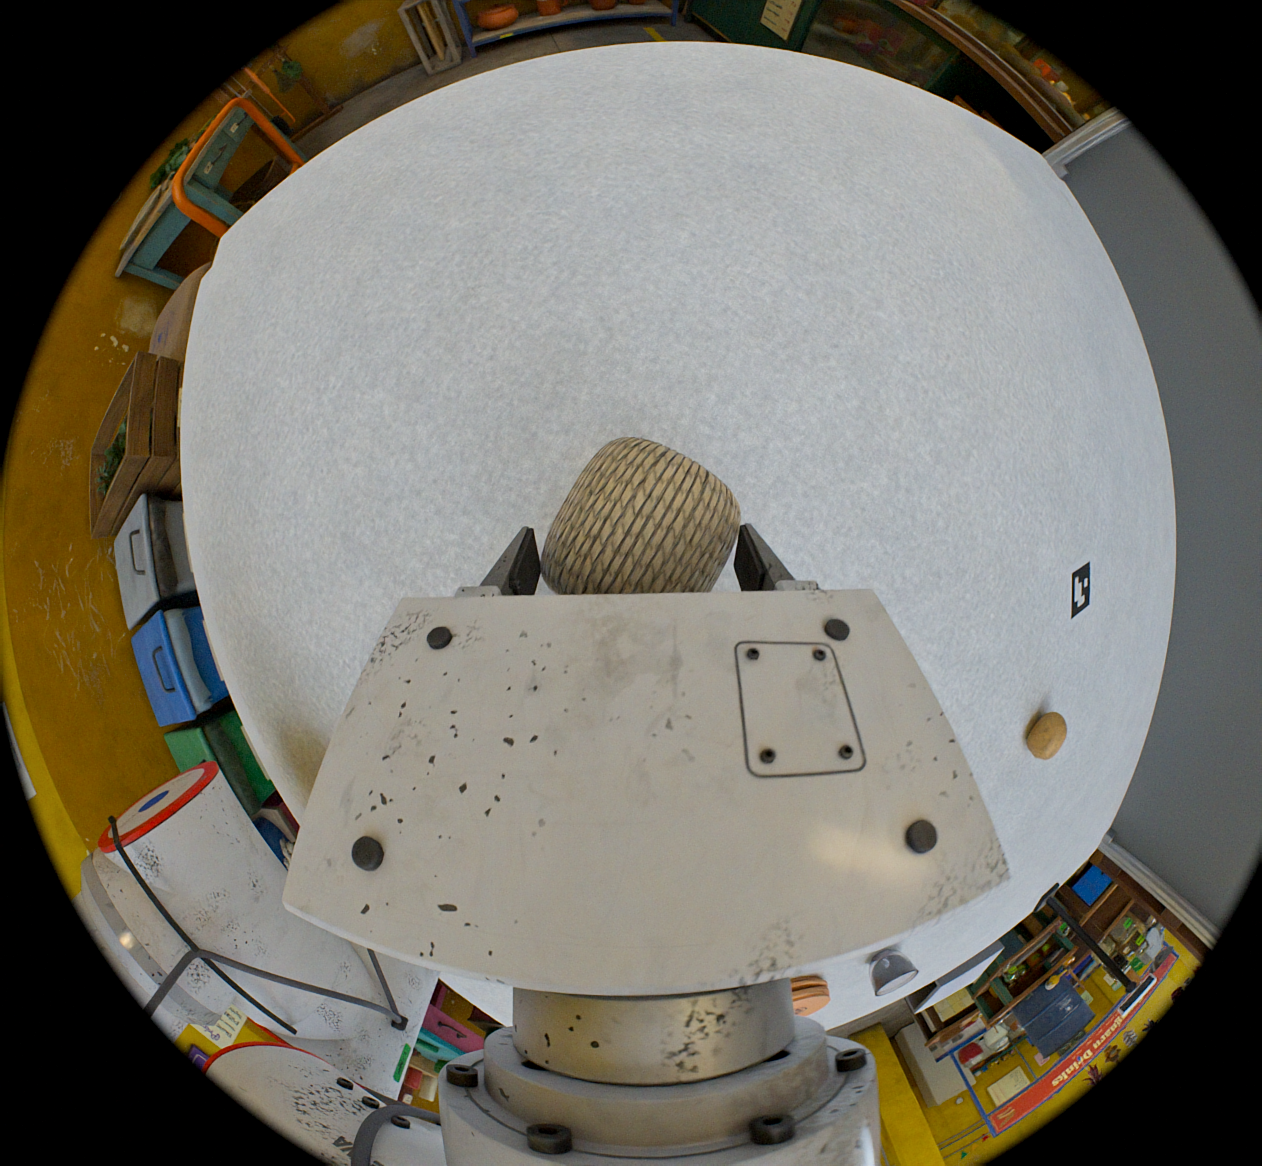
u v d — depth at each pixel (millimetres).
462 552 205
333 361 178
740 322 191
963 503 215
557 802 55
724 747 63
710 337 192
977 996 734
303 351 173
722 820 53
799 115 153
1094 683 260
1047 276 181
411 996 133
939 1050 1265
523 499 202
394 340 180
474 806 53
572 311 186
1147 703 295
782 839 50
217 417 170
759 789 57
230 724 570
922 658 232
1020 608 232
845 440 205
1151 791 267
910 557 219
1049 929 664
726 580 215
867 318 193
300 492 191
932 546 219
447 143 146
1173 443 207
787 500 210
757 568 131
